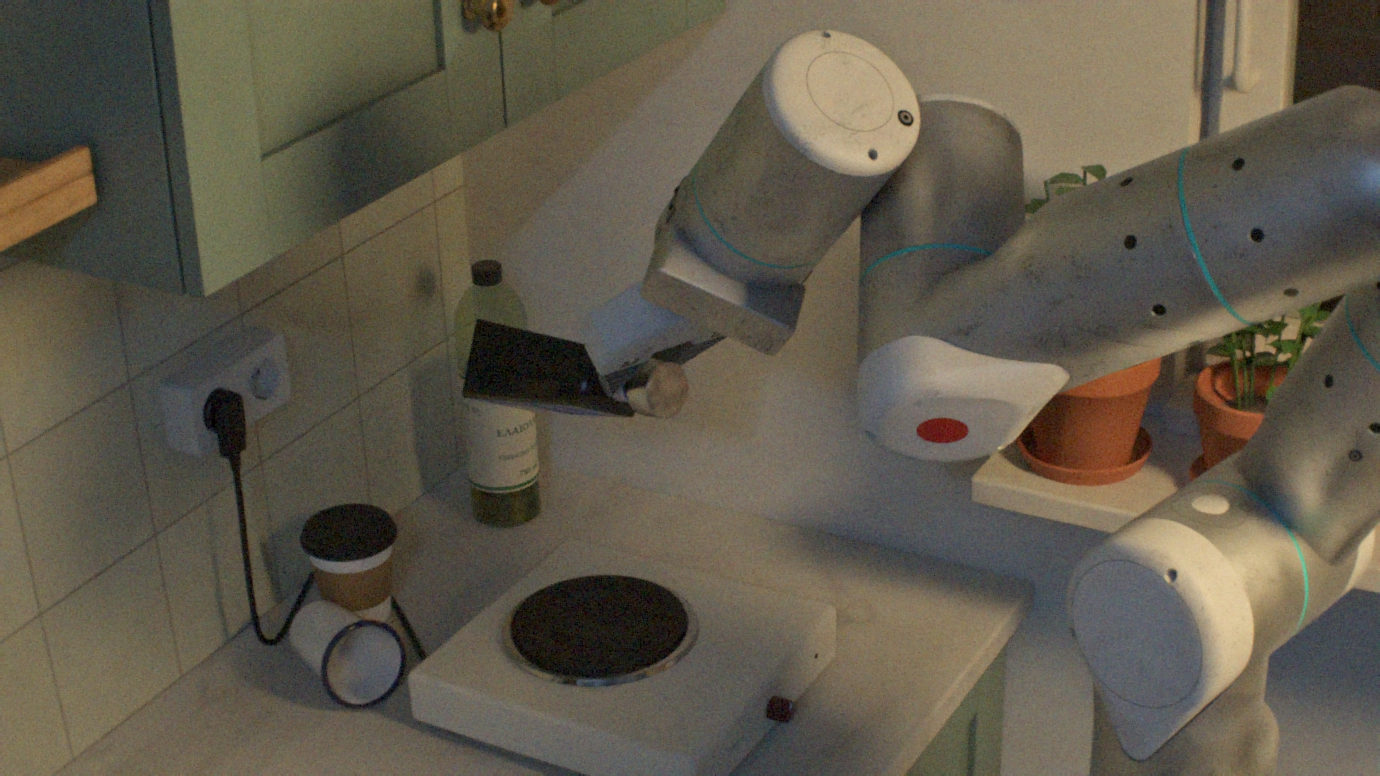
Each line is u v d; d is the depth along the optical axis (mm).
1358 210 1041
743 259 1287
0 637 1661
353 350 2030
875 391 1196
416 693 1781
